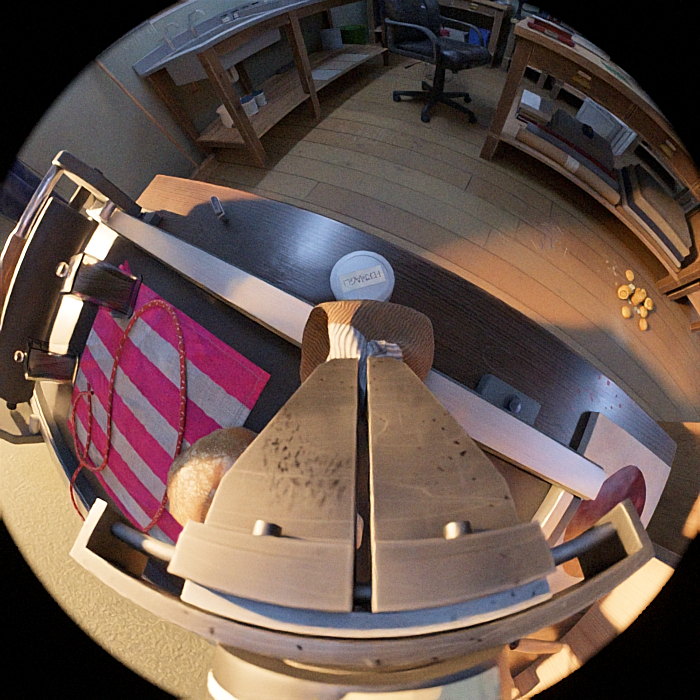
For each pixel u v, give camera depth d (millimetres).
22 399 160
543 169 1099
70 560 124
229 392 181
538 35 274
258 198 298
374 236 271
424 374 134
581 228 1018
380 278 234
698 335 772
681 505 244
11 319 129
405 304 255
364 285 235
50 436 184
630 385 860
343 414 74
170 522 169
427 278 257
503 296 1014
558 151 800
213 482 116
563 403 221
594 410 213
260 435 67
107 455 183
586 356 925
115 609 117
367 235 272
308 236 279
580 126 779
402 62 1426
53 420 209
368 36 1505
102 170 754
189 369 188
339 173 1201
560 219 1039
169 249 185
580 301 966
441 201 1115
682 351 801
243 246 287
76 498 161
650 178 577
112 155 752
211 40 407
